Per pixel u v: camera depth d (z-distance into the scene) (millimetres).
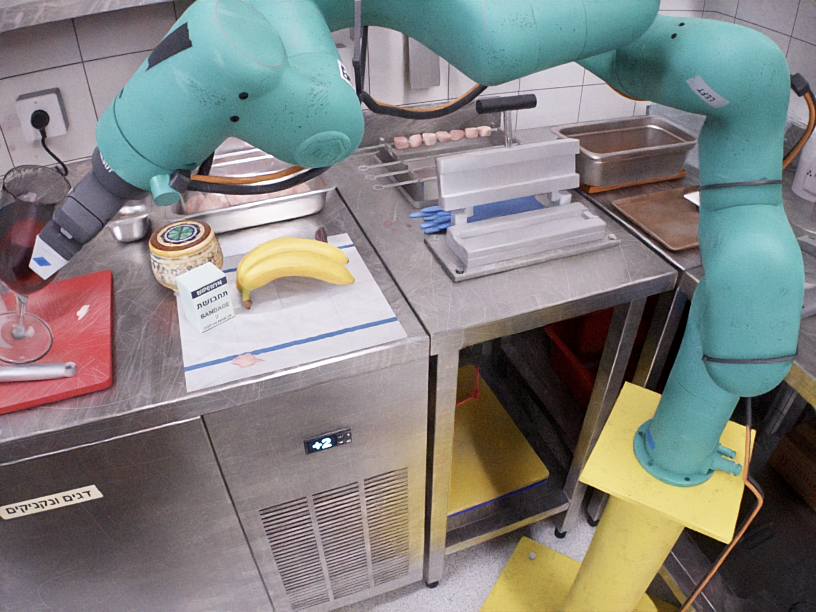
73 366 780
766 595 1195
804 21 1268
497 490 1438
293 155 411
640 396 905
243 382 795
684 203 1198
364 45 471
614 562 923
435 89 1389
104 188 408
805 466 1369
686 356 693
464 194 1020
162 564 964
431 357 973
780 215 523
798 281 498
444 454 1109
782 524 1331
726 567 1253
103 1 817
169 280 915
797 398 1485
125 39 1081
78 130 1147
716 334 557
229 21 327
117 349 848
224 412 811
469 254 970
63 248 408
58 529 828
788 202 1219
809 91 479
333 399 873
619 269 1003
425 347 878
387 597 1442
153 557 944
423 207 1174
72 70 1075
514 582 1456
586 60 548
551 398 1718
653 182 1280
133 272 1010
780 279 496
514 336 1941
